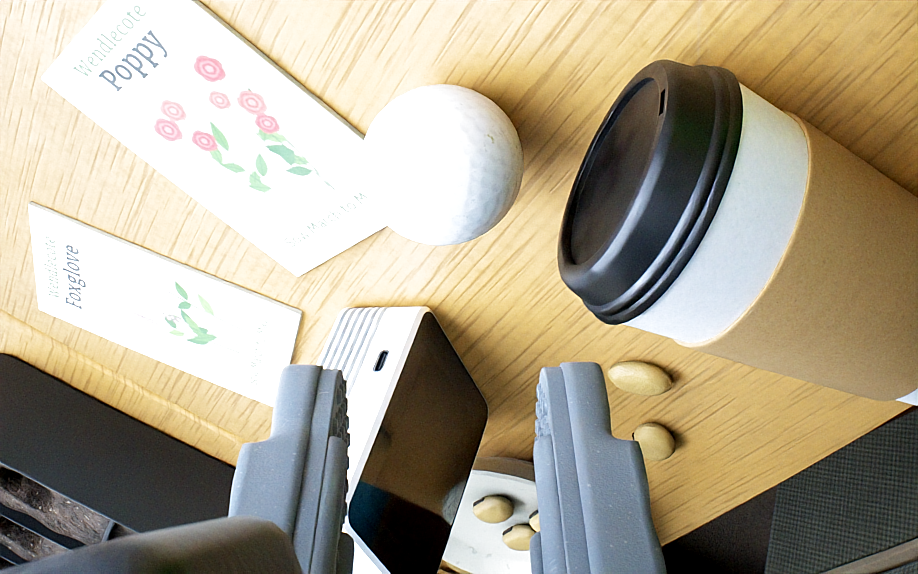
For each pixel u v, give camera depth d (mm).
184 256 414
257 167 362
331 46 320
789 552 1490
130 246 417
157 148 372
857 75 271
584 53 294
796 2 263
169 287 427
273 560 59
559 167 324
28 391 507
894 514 1351
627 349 371
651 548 157
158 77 348
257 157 359
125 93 358
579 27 289
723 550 1981
